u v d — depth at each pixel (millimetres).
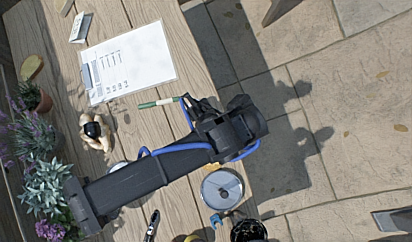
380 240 1124
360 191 1136
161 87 668
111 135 724
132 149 705
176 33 645
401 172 1090
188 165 309
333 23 1141
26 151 619
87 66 728
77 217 364
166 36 651
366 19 1107
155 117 679
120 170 310
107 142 701
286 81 1219
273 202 1273
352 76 1125
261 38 1247
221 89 1340
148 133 687
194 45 631
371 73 1104
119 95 705
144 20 673
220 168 628
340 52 1136
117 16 700
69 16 755
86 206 300
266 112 1264
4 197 748
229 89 1323
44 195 632
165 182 304
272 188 1269
